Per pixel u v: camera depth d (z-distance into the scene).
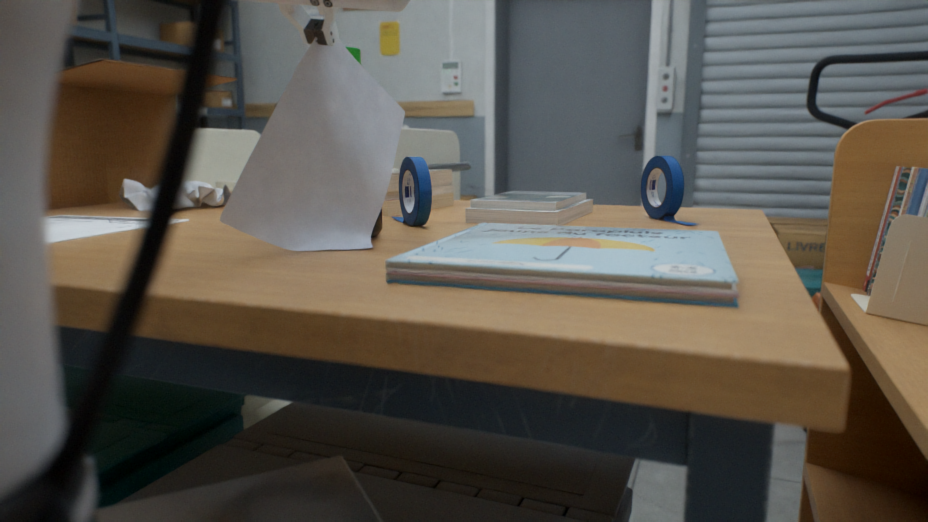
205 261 0.571
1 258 0.147
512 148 4.411
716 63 3.584
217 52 0.145
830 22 3.361
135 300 0.155
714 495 0.366
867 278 0.949
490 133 4.167
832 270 0.979
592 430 0.395
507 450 0.956
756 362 0.319
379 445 0.972
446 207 1.078
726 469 0.361
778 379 0.317
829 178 3.487
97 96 1.075
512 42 4.291
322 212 0.654
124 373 0.528
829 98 3.421
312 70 0.615
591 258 0.491
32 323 0.161
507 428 0.416
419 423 1.047
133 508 0.398
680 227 0.819
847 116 3.407
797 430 2.216
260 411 1.993
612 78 4.108
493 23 4.041
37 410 0.163
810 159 3.500
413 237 0.725
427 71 4.259
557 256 0.500
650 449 0.385
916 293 0.790
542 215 0.825
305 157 0.630
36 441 0.163
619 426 0.389
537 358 0.359
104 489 0.930
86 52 3.794
